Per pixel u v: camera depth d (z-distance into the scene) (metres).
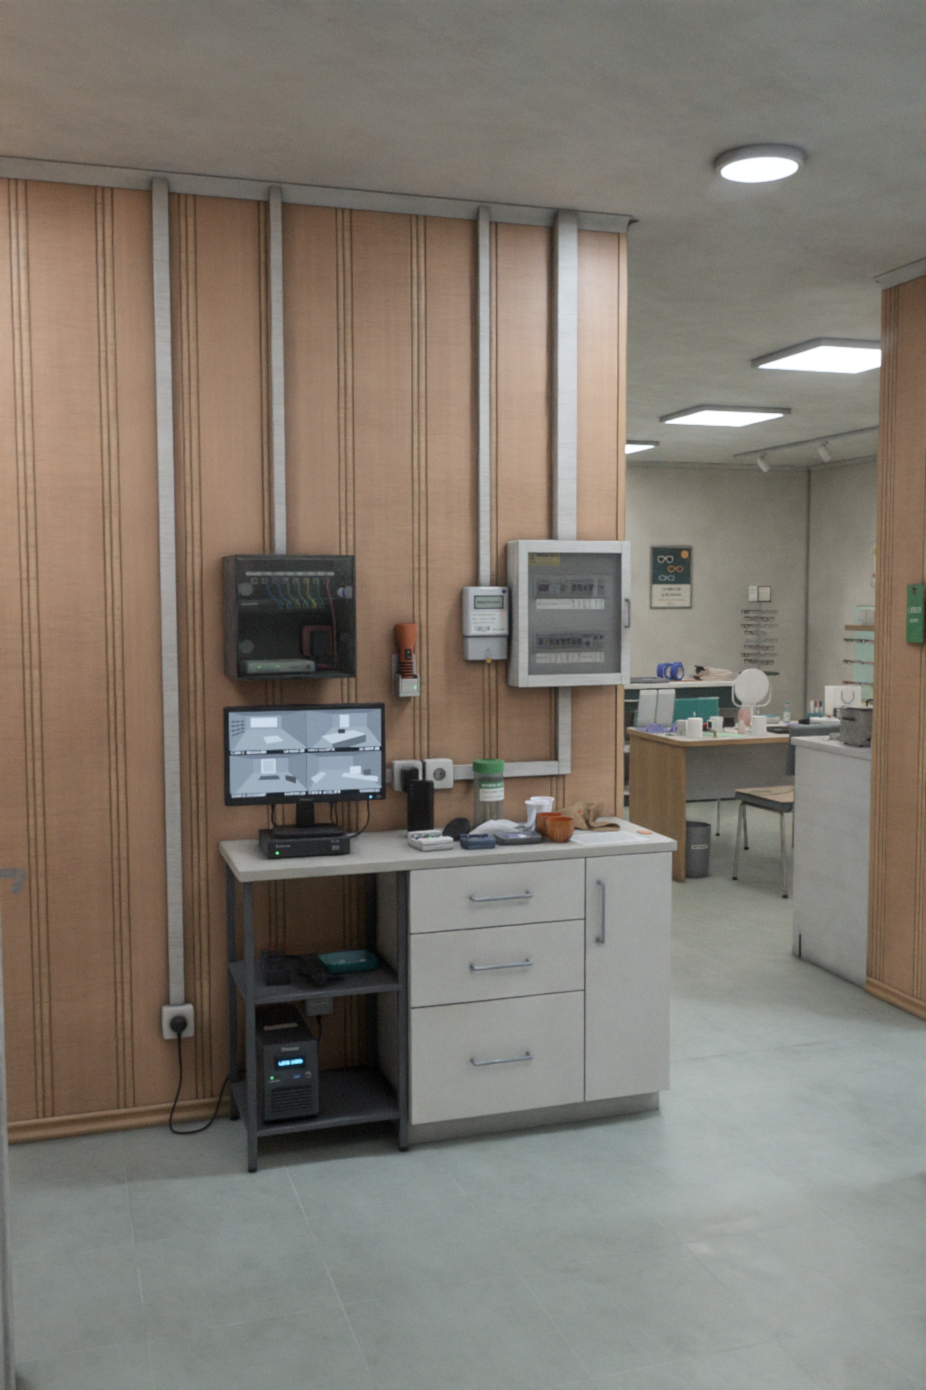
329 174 3.451
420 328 3.706
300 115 3.024
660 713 7.144
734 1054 4.169
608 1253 2.919
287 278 3.580
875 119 3.062
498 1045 3.488
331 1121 3.386
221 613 3.590
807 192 3.621
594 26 2.552
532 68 2.756
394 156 3.310
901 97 2.925
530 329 3.809
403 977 3.416
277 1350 2.550
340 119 3.050
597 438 3.900
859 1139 3.521
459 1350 2.548
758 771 7.142
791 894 6.361
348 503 3.679
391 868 3.358
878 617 4.699
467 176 3.472
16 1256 2.915
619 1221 3.067
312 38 2.603
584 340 3.864
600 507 3.919
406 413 3.712
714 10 2.484
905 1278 2.809
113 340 3.450
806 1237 2.989
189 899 3.620
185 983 3.634
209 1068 3.673
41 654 3.451
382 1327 2.629
